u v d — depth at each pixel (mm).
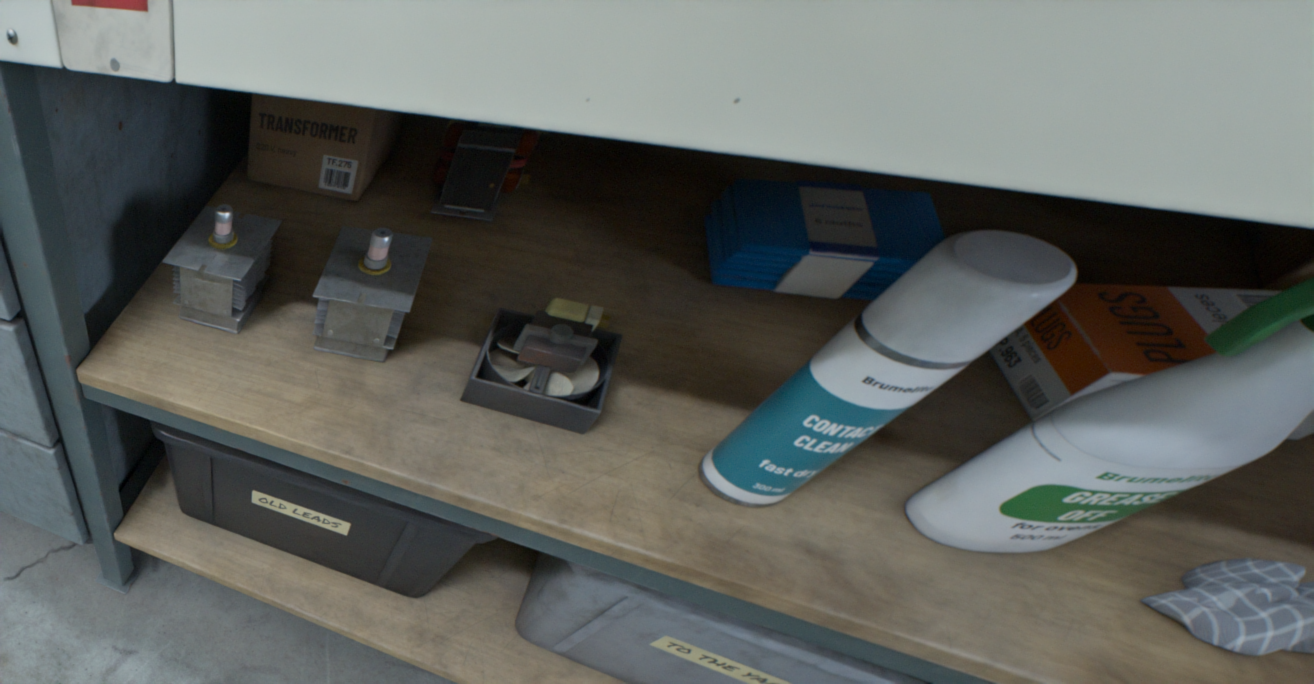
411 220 694
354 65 300
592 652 702
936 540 442
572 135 739
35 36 366
